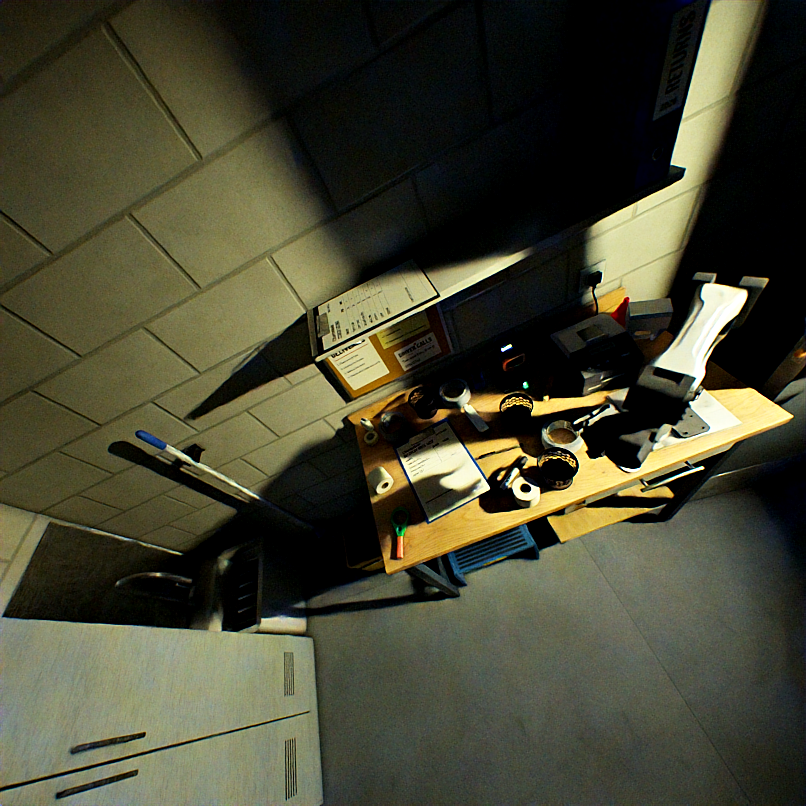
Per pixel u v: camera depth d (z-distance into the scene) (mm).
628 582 1399
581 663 1310
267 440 1282
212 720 1071
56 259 702
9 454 1041
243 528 1745
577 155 779
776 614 1192
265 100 603
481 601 1561
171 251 742
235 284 827
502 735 1277
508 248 729
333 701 1554
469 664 1442
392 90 634
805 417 975
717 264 1167
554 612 1434
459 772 1263
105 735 816
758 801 992
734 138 856
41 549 1235
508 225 784
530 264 986
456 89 655
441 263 799
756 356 1696
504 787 1199
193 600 1642
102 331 834
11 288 721
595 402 986
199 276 793
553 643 1377
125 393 980
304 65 582
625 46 566
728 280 1240
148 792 846
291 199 724
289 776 1245
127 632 955
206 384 1025
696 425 826
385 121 665
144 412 1047
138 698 912
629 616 1336
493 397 1138
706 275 545
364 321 771
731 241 1105
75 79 534
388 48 592
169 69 550
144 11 502
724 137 848
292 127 638
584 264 1032
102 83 544
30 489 1173
